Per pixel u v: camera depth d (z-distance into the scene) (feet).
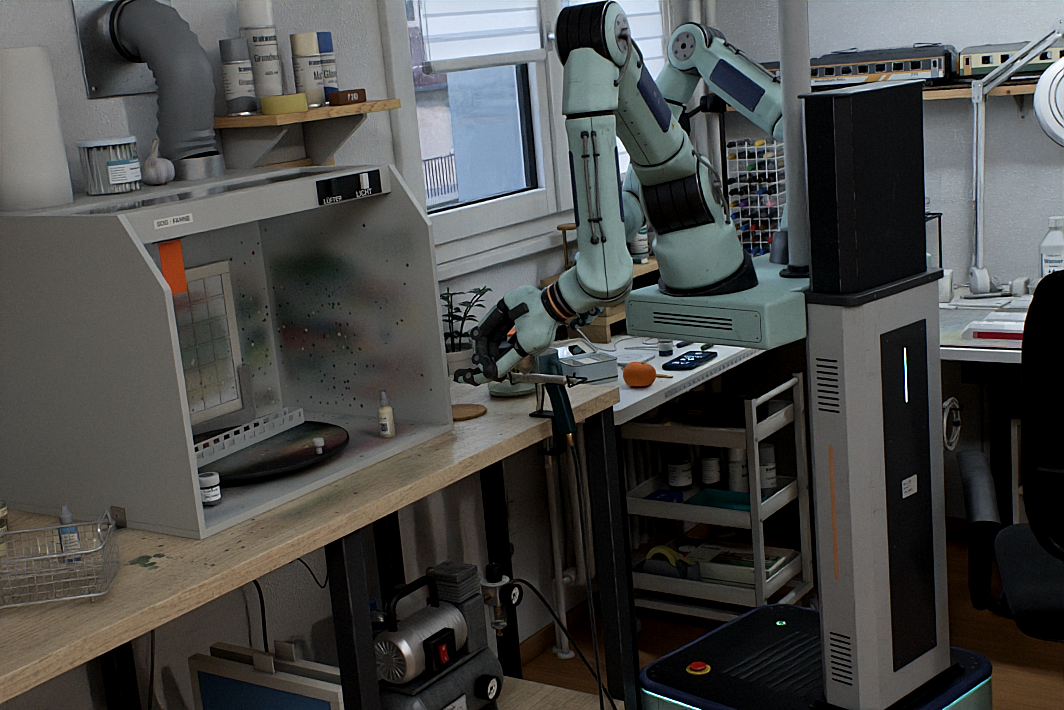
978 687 9.123
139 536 6.857
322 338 8.576
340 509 6.972
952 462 13.745
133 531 6.940
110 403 6.852
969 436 13.592
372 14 10.034
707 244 8.296
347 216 8.244
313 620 9.873
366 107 9.022
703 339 8.351
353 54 9.880
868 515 8.345
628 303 8.707
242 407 8.514
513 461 11.683
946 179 13.147
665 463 12.717
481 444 7.860
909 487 8.578
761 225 12.648
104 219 6.569
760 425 11.418
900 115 8.221
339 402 8.623
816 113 7.977
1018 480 12.590
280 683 7.849
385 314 8.258
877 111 8.063
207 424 8.276
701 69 9.821
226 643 8.388
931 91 12.493
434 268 8.000
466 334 10.414
